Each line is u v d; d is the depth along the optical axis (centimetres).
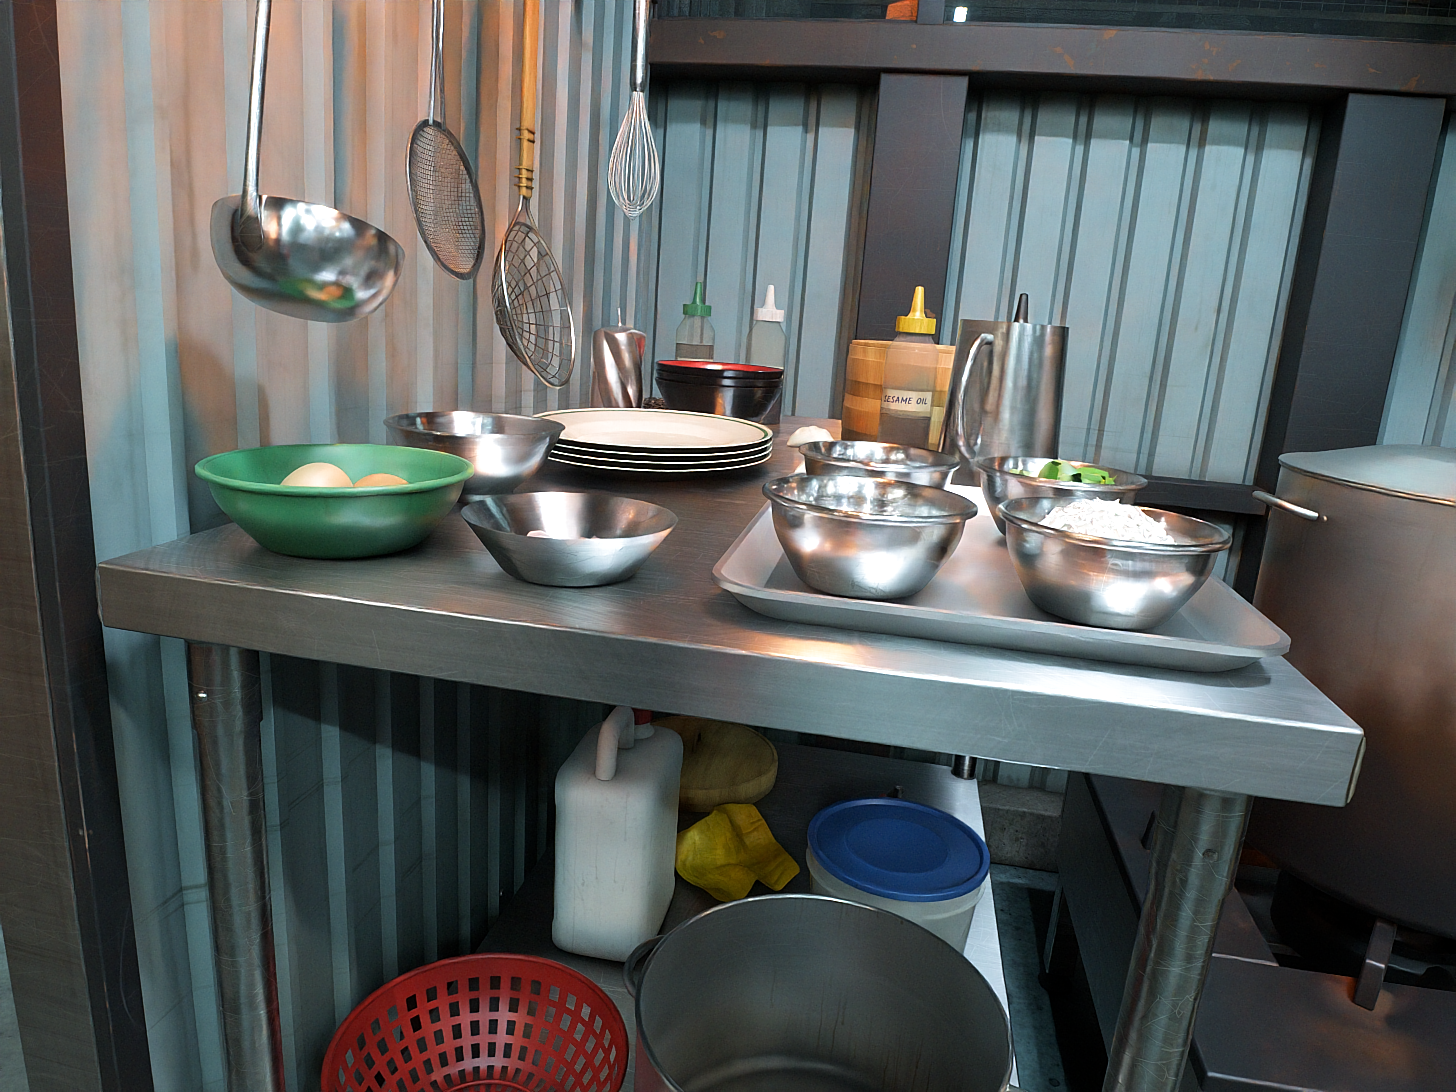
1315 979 84.3
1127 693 43.6
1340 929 96.9
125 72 55.2
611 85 137.4
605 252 143.5
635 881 105.5
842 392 170.4
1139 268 155.2
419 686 102.2
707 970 88.6
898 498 61.8
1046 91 152.1
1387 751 83.6
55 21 48.8
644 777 104.9
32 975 61.0
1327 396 145.7
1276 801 93.5
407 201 88.7
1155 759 43.1
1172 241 153.7
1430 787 81.5
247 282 55.4
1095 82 144.5
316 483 59.5
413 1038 89.2
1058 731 43.7
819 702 45.7
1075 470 72.9
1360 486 84.5
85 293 54.6
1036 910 160.3
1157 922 48.3
